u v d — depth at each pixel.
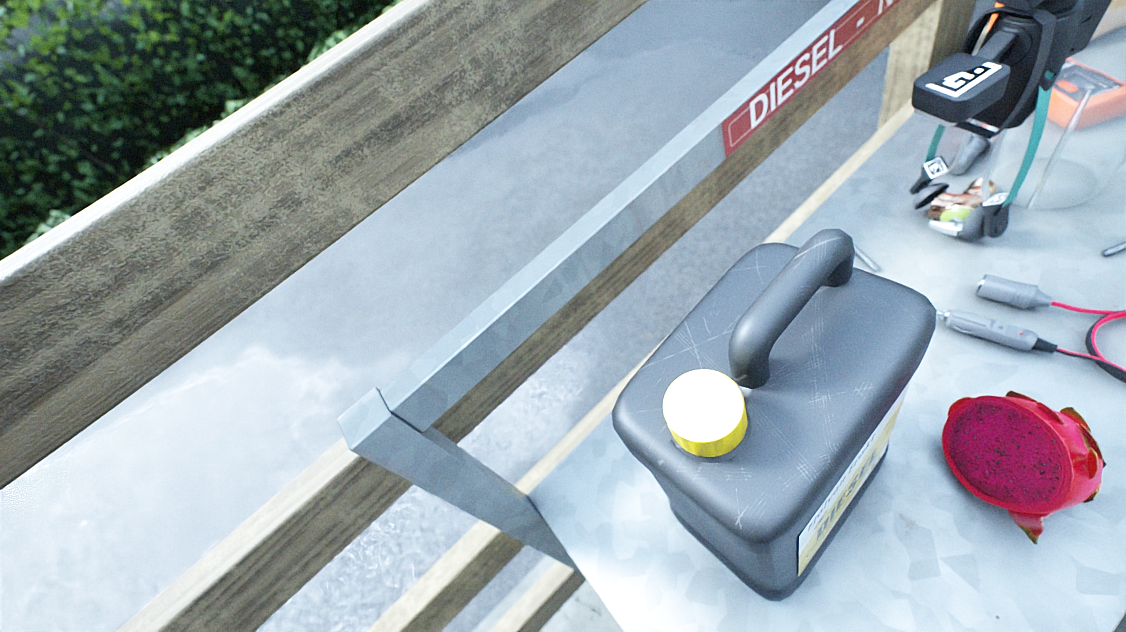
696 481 0.261
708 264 1.635
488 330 0.351
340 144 0.314
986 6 1.934
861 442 0.264
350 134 0.314
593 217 0.381
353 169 0.326
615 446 0.541
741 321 0.263
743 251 1.616
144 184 0.271
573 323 0.544
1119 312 0.436
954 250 0.541
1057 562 0.363
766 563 0.302
